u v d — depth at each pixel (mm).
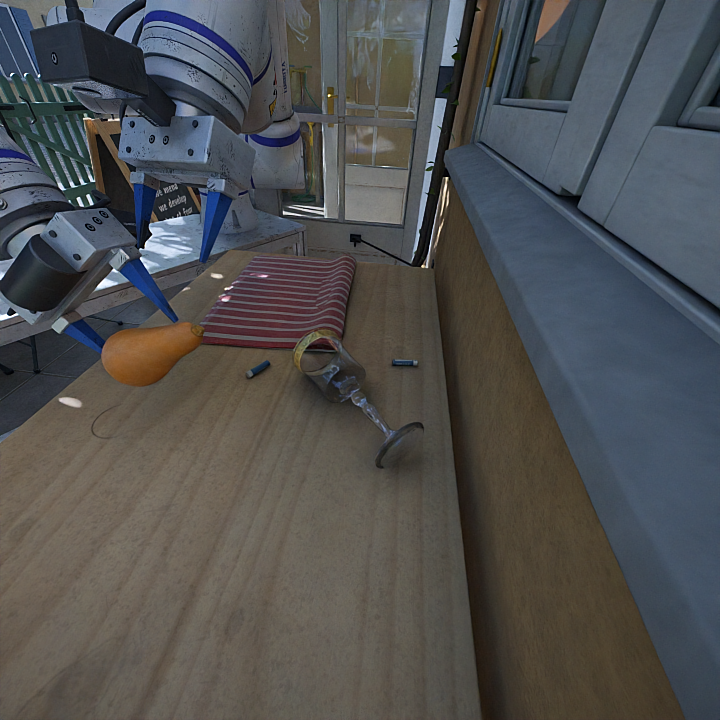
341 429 458
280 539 343
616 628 165
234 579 314
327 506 373
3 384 1443
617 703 160
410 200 1295
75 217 300
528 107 450
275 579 315
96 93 272
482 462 396
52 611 289
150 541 336
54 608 291
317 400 499
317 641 281
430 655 278
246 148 330
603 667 171
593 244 232
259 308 687
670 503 98
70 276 308
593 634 181
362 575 321
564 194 309
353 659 273
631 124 216
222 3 293
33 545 329
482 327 461
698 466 104
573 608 200
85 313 791
